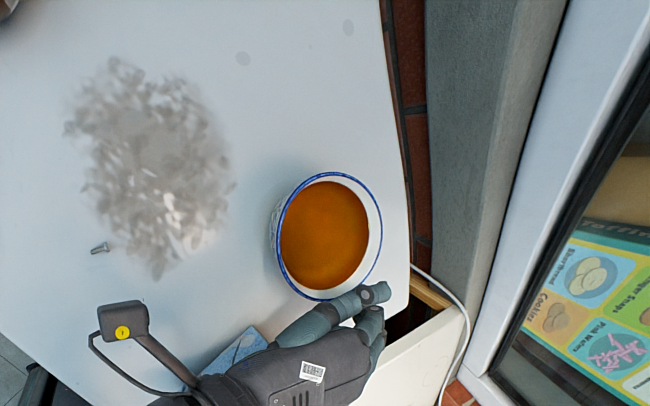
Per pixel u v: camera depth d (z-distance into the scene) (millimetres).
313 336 144
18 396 1337
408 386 361
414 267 304
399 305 283
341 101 97
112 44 65
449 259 219
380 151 128
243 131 131
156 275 228
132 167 149
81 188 155
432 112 91
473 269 183
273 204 185
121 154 140
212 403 144
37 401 771
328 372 142
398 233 199
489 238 142
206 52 76
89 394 324
